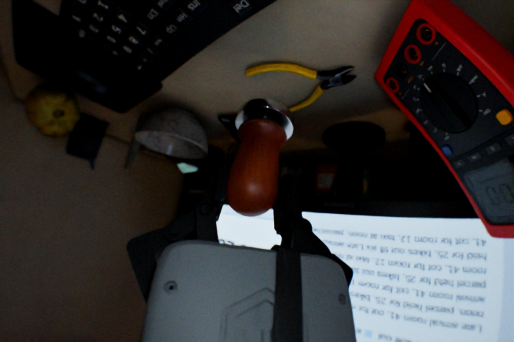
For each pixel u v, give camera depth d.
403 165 0.433
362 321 0.184
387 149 0.370
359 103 0.254
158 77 0.237
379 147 0.368
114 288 0.528
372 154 0.405
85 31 0.161
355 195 0.300
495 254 0.130
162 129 0.288
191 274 0.080
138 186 0.624
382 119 0.278
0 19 0.150
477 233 0.146
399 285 0.176
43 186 0.416
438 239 0.167
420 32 0.112
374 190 0.522
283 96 0.269
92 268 0.489
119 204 0.572
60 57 0.215
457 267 0.148
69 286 0.433
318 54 0.191
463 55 0.092
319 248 0.128
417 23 0.109
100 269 0.506
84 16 0.145
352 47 0.174
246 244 0.311
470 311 0.128
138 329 0.561
